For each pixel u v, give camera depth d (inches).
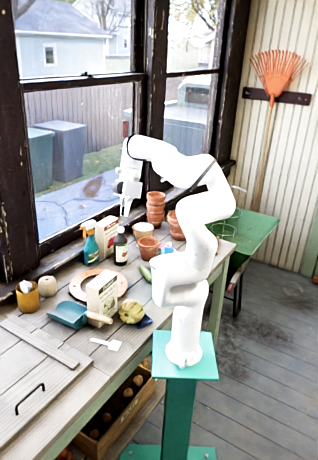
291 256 135.16
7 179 55.99
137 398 71.14
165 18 78.70
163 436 57.60
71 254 70.95
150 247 72.16
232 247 81.16
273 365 96.39
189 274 42.46
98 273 68.54
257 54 117.44
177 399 53.34
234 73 117.25
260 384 90.79
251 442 77.43
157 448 74.84
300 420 82.52
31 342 51.79
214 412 83.33
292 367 96.08
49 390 45.47
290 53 109.54
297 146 120.77
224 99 116.15
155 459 72.86
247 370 94.51
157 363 50.08
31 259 64.64
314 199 123.79
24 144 56.89
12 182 56.91
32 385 46.01
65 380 46.90
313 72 111.01
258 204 134.89
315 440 78.55
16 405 41.88
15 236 60.26
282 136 122.16
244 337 105.13
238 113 127.14
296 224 130.01
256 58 118.01
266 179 130.07
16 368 48.25
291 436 79.03
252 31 115.88
